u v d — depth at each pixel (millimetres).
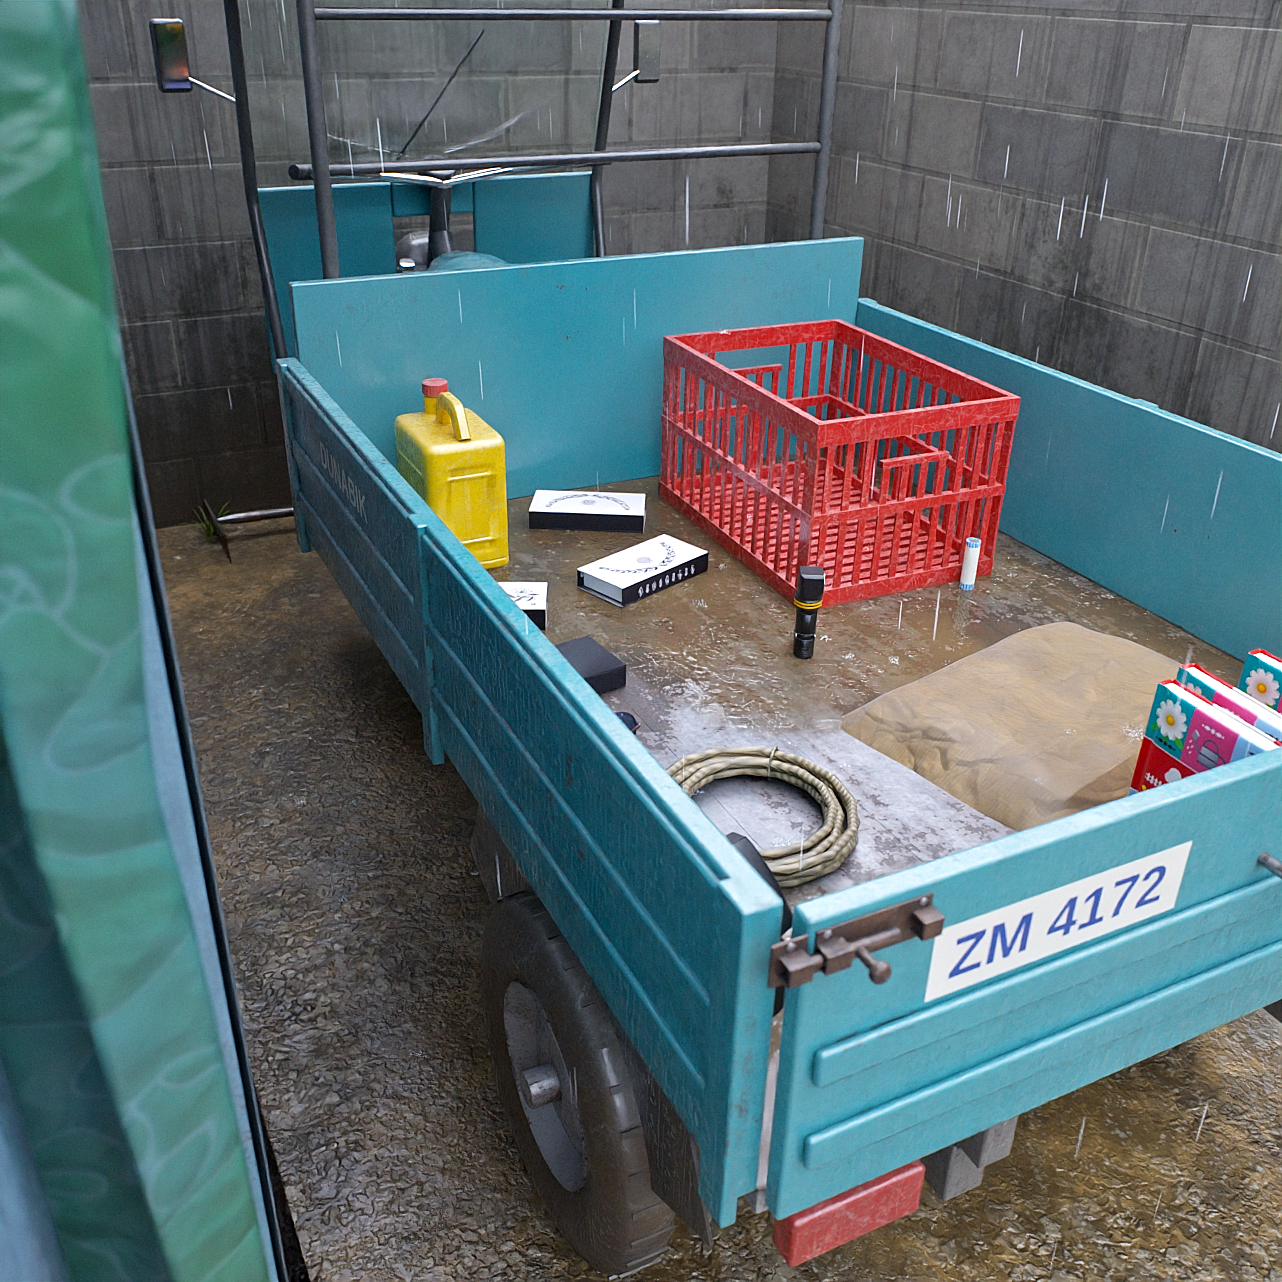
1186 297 2733
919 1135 1040
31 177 388
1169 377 2815
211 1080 602
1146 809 980
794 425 1854
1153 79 2700
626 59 3724
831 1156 976
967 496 1969
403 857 2376
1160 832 1001
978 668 1703
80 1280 652
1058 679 1676
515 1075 1714
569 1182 1589
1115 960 1037
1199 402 2756
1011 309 3218
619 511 2188
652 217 3979
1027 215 3104
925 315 3525
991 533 2037
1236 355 2649
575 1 3587
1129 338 2895
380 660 3048
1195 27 2584
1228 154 2573
